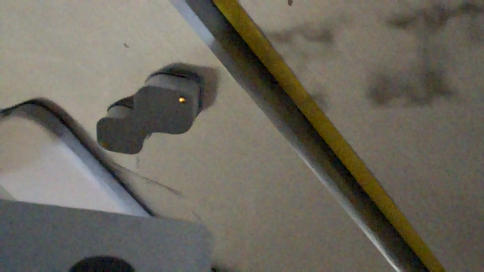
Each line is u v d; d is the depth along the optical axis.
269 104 0.218
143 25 0.208
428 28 0.168
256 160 0.241
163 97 0.217
